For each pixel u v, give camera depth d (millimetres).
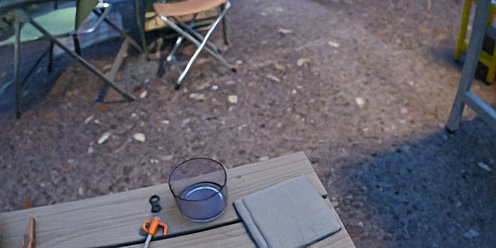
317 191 535
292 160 604
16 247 468
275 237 470
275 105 1538
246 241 477
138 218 523
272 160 609
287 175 576
